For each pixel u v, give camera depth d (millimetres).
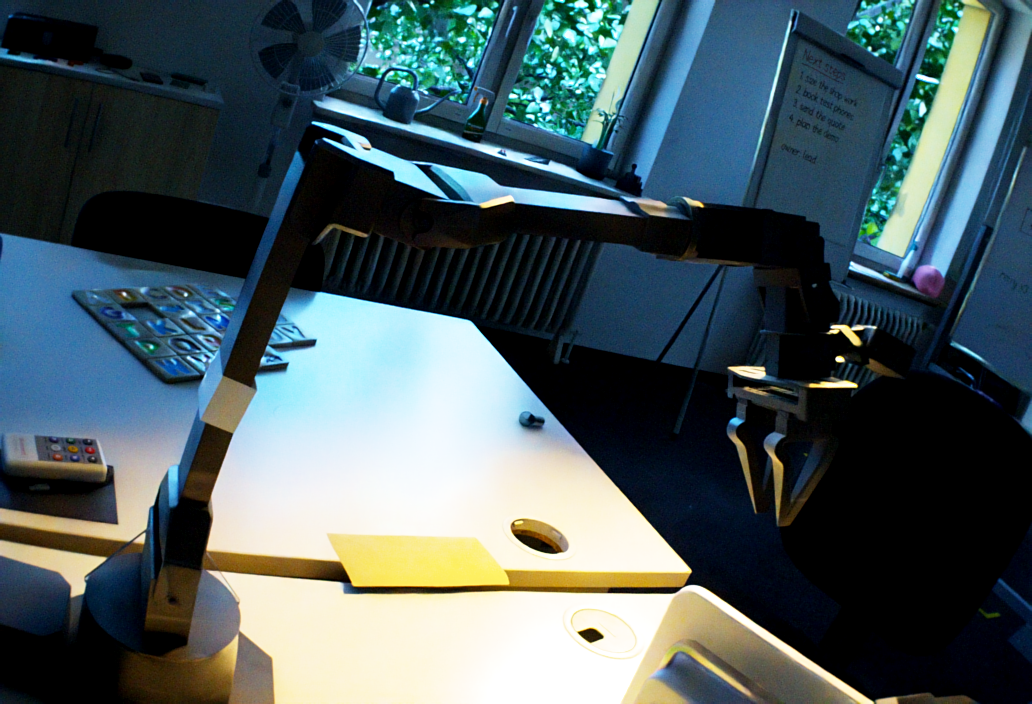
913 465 1441
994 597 3197
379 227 507
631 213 595
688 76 3856
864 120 3630
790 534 1579
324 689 712
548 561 1028
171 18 2985
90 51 2713
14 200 2640
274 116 2998
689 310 4198
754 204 3487
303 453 1063
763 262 629
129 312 1245
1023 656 2745
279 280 525
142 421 987
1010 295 2647
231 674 619
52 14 2792
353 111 3364
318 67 2948
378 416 1232
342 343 1432
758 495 697
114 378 1052
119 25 2918
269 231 534
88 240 1428
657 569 1094
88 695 574
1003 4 4664
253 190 3386
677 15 3969
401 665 779
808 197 3596
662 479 3261
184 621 573
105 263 1381
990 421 1369
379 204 497
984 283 2754
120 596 598
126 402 1011
